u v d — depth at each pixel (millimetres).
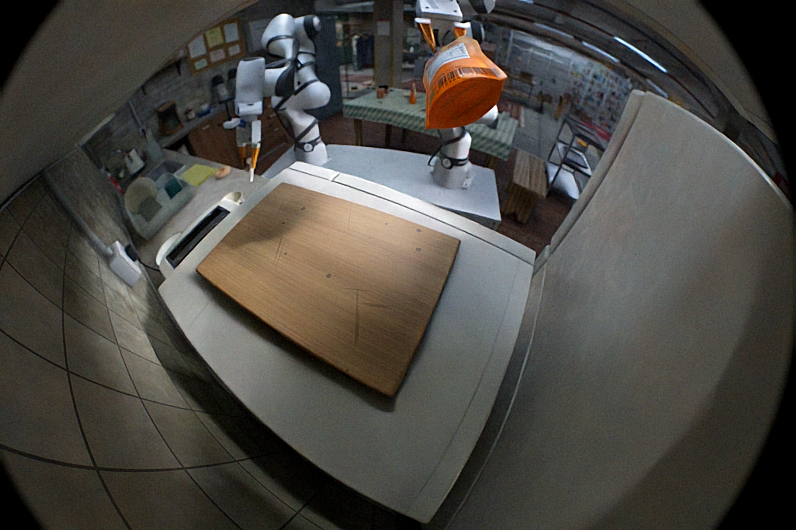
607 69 3506
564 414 153
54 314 80
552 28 3273
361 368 202
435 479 157
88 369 98
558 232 388
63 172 208
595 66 3687
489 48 5282
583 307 210
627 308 130
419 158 1061
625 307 133
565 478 99
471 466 259
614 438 81
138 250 683
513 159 2690
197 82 1673
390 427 186
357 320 227
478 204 874
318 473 337
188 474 120
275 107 765
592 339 168
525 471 151
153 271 619
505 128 1573
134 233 749
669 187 90
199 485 118
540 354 270
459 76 182
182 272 281
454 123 237
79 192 303
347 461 168
